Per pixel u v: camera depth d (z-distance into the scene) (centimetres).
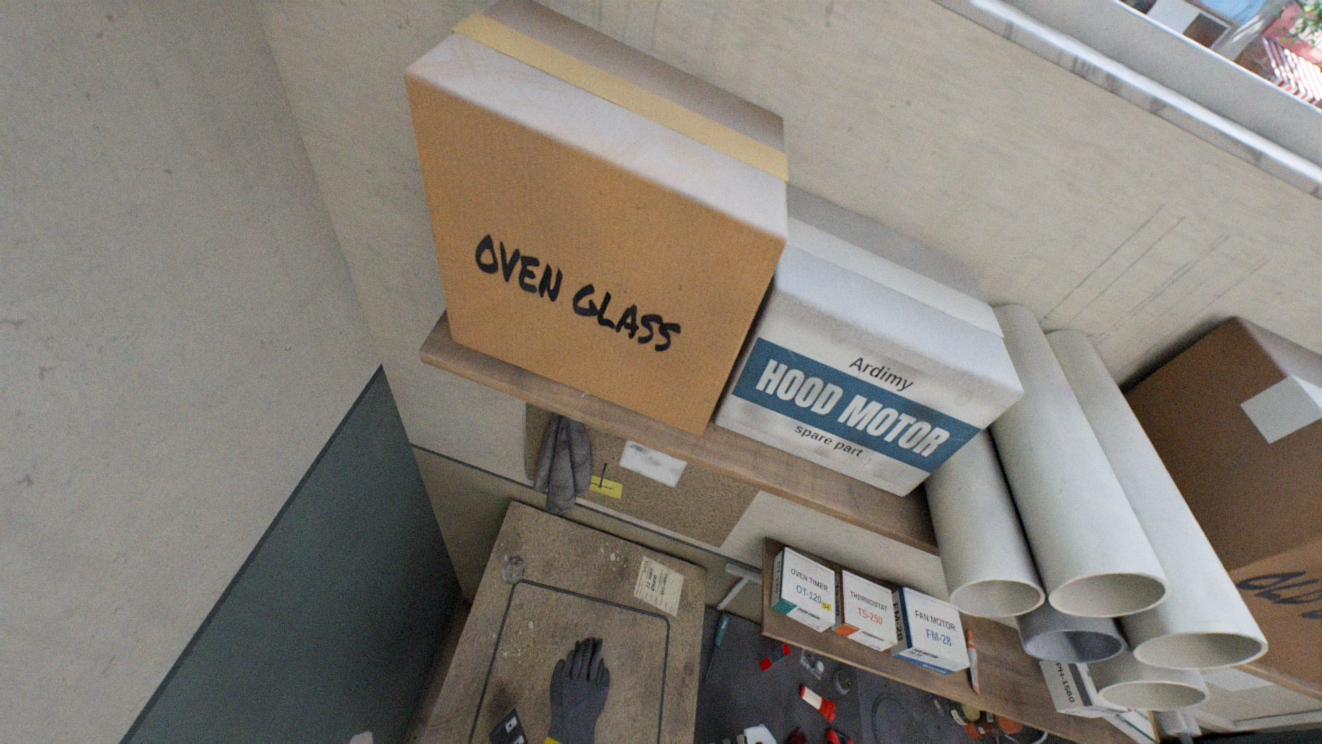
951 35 45.8
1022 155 51.6
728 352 46.6
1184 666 46.6
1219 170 49.0
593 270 43.0
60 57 40.7
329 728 116.6
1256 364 53.5
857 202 58.5
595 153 35.8
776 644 159.3
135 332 51.7
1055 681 119.0
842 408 52.3
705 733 138.4
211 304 59.8
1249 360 54.2
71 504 49.4
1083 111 47.9
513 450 116.4
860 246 52.7
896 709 159.3
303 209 71.0
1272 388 51.7
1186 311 59.8
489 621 114.7
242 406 68.2
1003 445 55.3
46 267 43.0
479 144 36.8
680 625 127.6
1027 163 52.0
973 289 55.2
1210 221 52.4
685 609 130.4
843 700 155.6
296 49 59.2
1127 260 57.0
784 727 145.7
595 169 36.3
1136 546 42.1
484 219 41.5
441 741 99.8
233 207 59.7
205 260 57.7
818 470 60.1
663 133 40.8
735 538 125.1
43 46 39.5
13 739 49.0
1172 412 60.7
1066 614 48.7
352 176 70.6
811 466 60.1
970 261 60.9
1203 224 52.7
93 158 44.6
